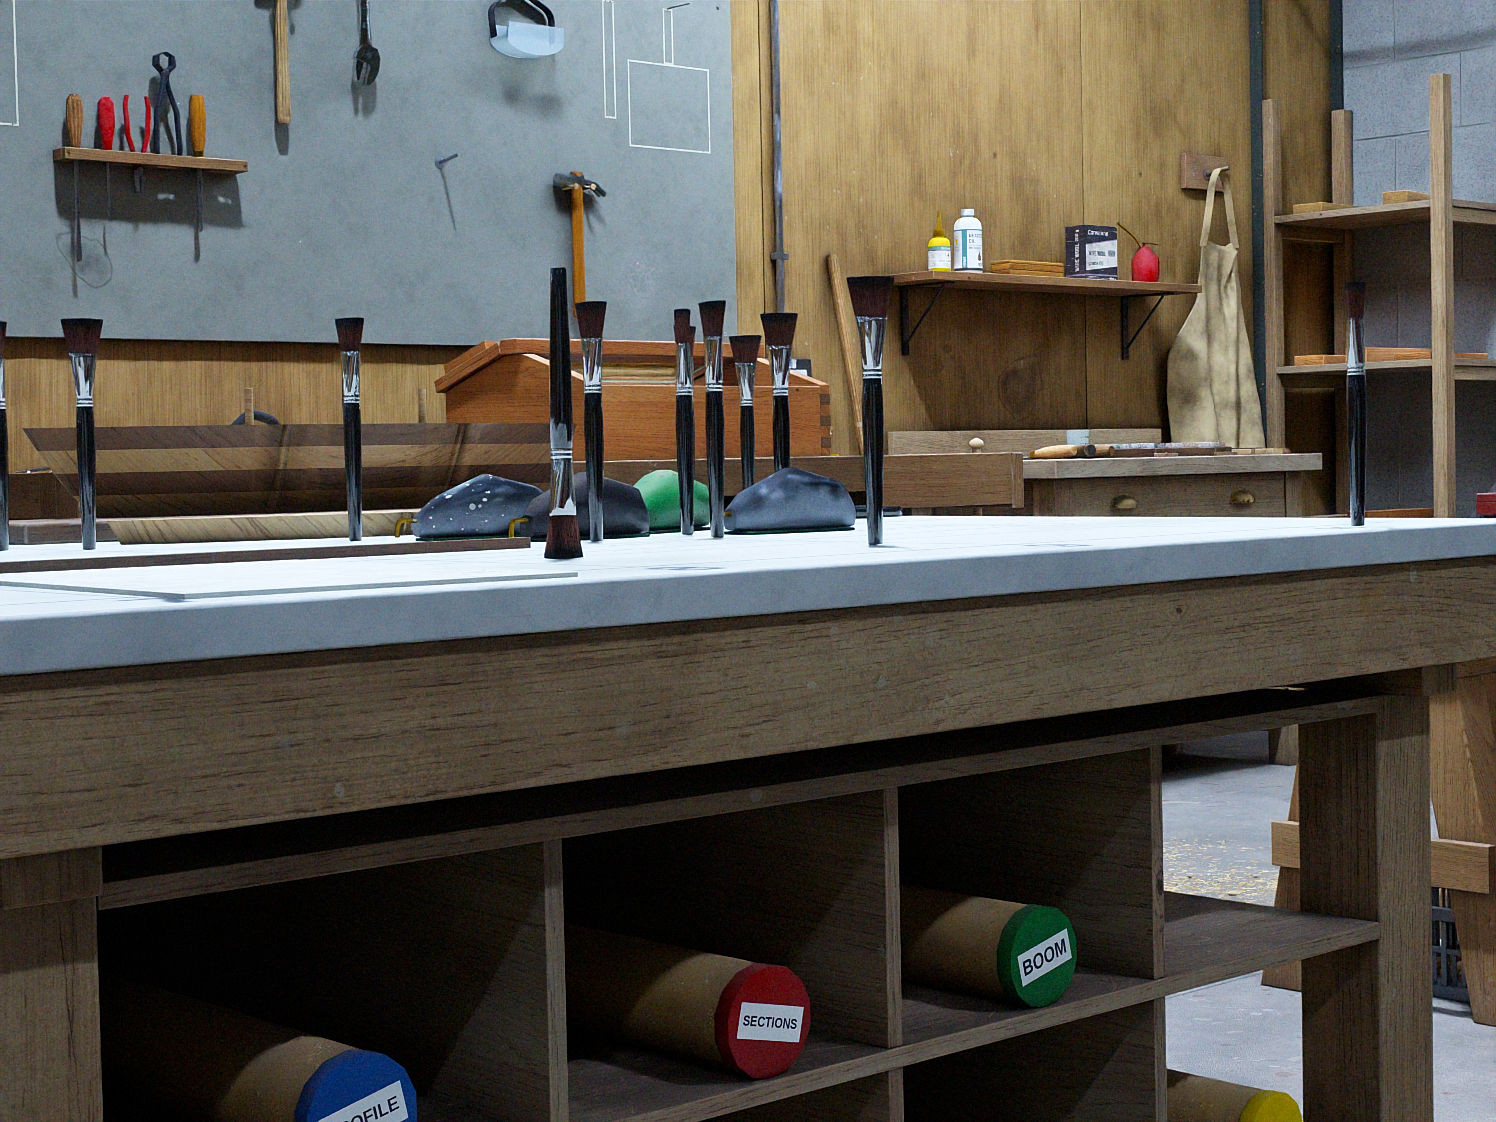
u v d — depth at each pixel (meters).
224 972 1.460
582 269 5.392
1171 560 1.456
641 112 5.543
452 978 1.279
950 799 1.678
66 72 4.580
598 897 1.581
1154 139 6.851
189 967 1.493
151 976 1.530
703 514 1.910
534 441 2.360
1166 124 6.887
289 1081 1.148
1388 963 1.730
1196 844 5.158
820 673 1.268
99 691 0.989
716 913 1.493
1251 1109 1.638
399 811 1.245
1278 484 6.356
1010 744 1.475
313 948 1.382
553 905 1.218
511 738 1.131
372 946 1.336
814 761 1.413
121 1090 1.276
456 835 1.174
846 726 1.282
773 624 1.245
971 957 1.486
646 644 1.187
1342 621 1.594
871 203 6.082
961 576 1.329
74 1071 1.039
